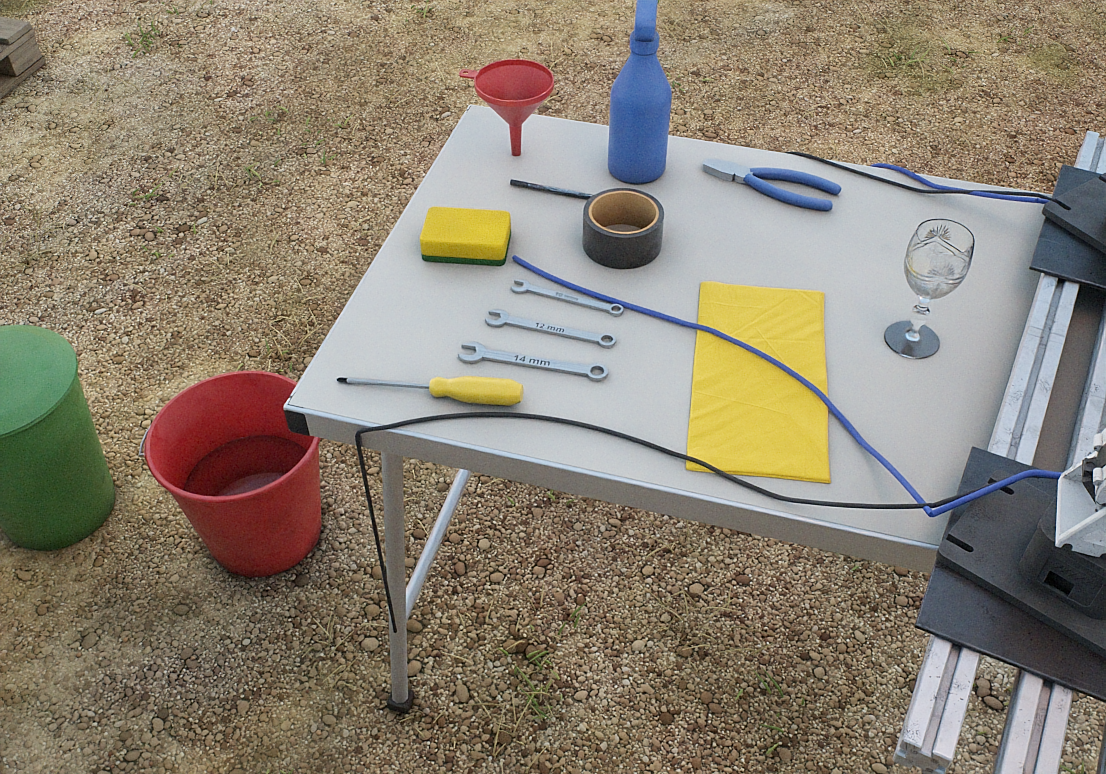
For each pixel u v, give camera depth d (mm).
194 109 2944
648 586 1900
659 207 1359
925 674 928
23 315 2383
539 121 1582
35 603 1881
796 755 1688
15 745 1704
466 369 1237
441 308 1307
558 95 2927
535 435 1168
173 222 2606
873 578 1909
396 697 1712
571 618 1856
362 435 1195
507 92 1490
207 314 2383
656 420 1182
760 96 2978
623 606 1872
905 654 1807
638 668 1791
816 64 3092
